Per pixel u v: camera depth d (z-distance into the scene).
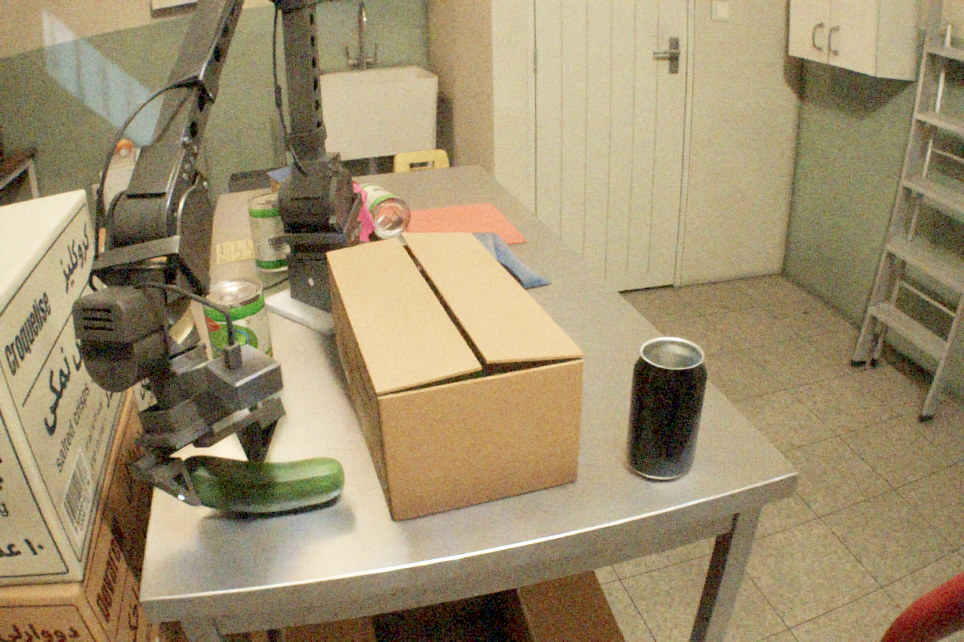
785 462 0.659
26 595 0.519
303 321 0.941
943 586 0.254
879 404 2.238
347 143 3.117
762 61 2.771
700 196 2.972
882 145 2.447
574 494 0.635
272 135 3.561
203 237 0.557
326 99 2.994
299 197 0.871
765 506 1.833
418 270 0.746
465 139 3.074
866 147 2.541
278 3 0.772
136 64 3.189
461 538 0.587
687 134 2.831
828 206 2.850
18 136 3.133
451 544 0.581
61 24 2.965
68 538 0.531
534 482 0.635
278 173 1.465
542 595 1.063
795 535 1.719
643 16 2.567
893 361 2.494
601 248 2.954
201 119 0.581
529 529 0.596
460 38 2.912
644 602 1.563
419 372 0.569
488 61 2.560
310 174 0.864
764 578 1.595
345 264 0.779
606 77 2.641
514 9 2.440
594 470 0.665
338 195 0.877
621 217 2.917
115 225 0.526
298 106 0.836
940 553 1.579
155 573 0.536
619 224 2.928
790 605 1.506
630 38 2.594
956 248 2.157
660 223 2.977
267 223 1.078
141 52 3.171
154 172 0.531
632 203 2.902
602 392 0.786
